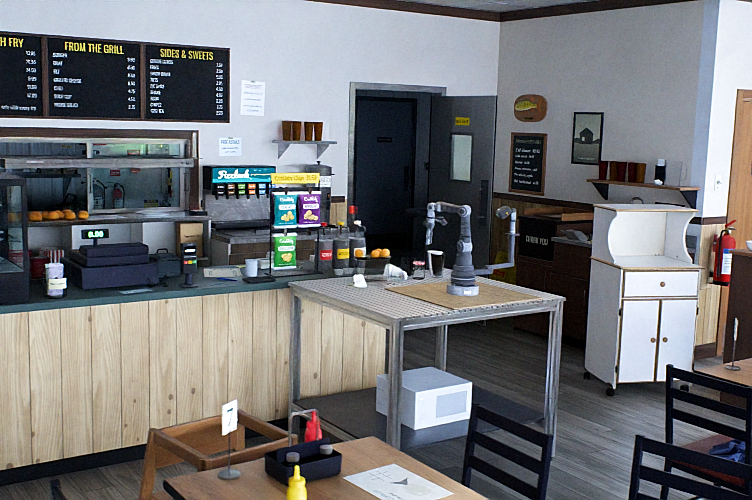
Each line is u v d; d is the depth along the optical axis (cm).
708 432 551.9
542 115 840.0
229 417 271.6
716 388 361.5
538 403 599.1
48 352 446.3
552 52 827.9
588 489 460.2
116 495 437.1
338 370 544.8
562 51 817.6
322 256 550.7
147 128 700.9
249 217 750.1
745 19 701.8
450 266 849.4
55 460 457.5
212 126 730.7
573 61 807.2
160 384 481.7
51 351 447.1
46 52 648.8
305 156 782.4
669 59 722.1
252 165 745.8
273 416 523.6
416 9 824.5
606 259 627.2
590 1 784.3
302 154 780.5
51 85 654.8
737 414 355.6
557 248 753.6
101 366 462.3
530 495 295.0
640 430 551.8
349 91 798.5
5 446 440.8
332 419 484.1
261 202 754.5
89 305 451.6
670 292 613.0
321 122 786.8
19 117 644.4
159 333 477.5
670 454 285.1
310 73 774.4
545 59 835.8
